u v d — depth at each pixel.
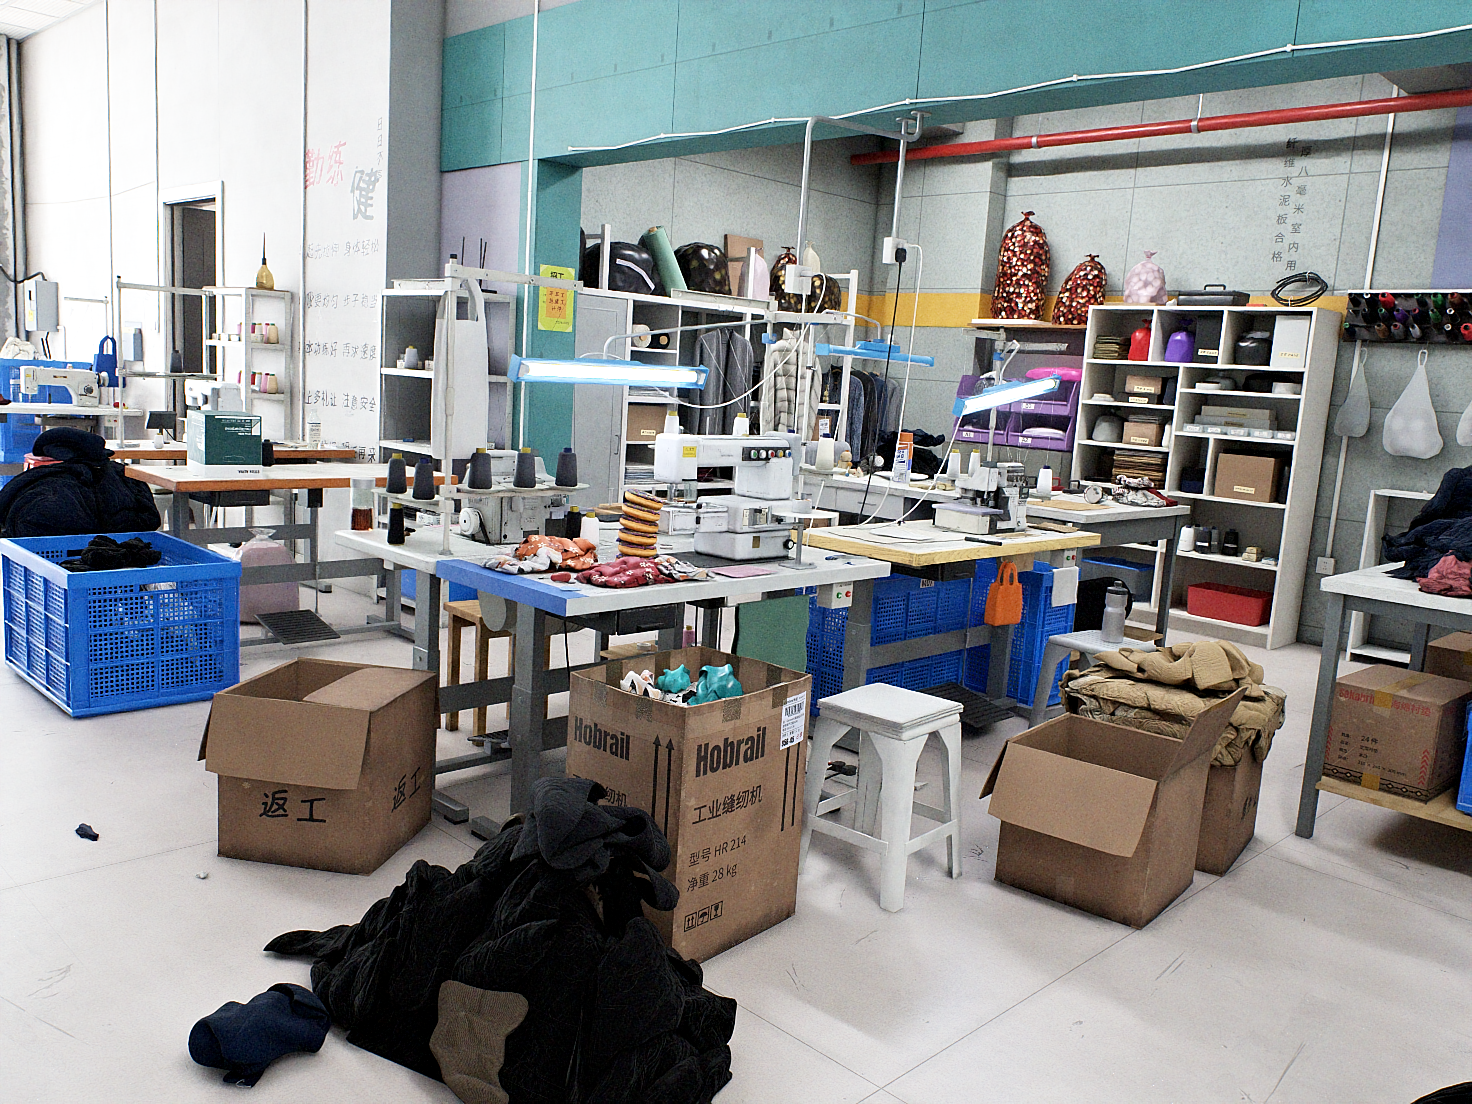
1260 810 3.815
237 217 7.068
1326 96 6.327
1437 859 3.491
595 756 2.606
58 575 3.922
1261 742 3.227
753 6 4.425
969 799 3.742
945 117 4.060
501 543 3.395
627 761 2.540
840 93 4.163
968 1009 2.478
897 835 2.901
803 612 3.284
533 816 2.209
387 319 5.932
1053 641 4.116
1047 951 2.758
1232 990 2.631
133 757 3.635
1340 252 6.330
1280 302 6.342
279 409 6.841
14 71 9.756
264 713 2.881
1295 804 3.895
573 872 2.079
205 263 8.026
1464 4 2.822
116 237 8.533
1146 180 7.058
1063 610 4.865
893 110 4.009
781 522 3.415
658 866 2.265
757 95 4.441
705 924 2.586
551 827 2.040
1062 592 4.786
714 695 2.614
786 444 3.435
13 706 4.048
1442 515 3.592
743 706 2.560
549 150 5.357
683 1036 2.166
